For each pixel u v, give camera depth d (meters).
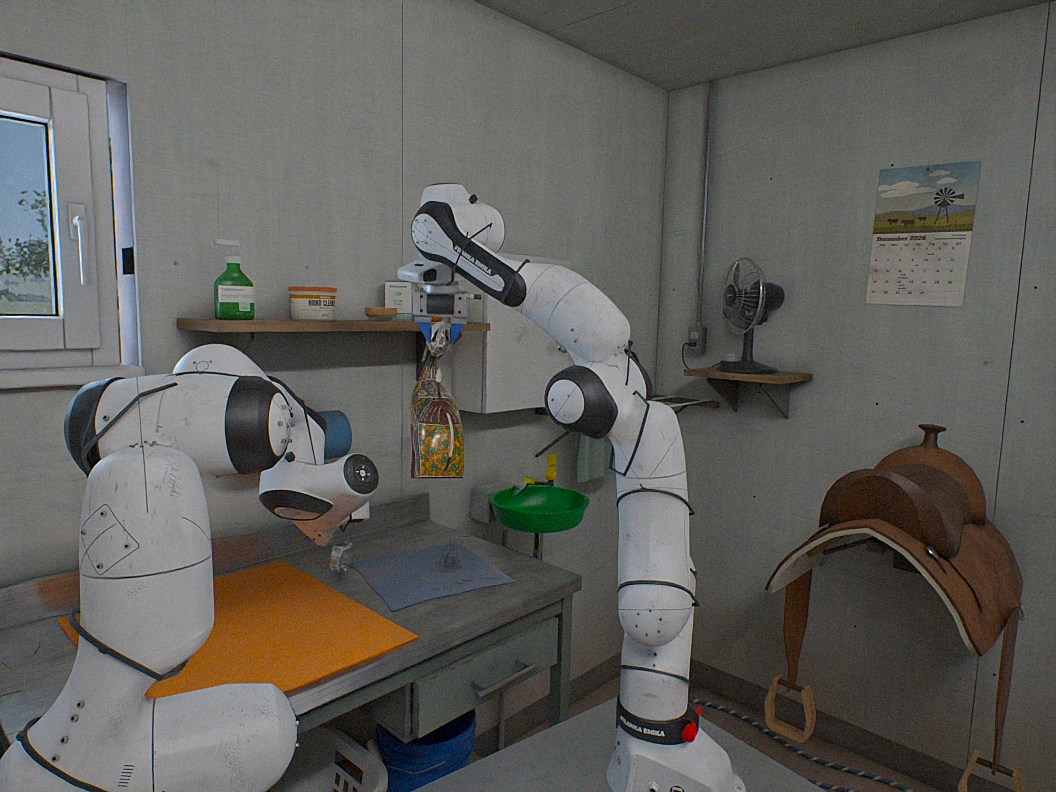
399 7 1.775
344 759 1.861
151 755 0.611
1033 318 1.949
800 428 2.435
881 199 2.198
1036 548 1.983
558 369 2.150
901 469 2.007
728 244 2.575
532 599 1.472
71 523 1.350
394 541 1.798
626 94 2.508
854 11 1.960
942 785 2.196
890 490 1.685
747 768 1.166
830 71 2.280
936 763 2.204
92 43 1.296
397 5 1.770
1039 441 1.960
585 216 2.407
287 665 1.156
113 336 1.392
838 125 2.275
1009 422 2.006
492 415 2.170
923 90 2.098
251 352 1.580
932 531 1.649
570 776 1.135
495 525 2.230
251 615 1.339
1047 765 2.002
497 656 1.426
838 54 2.259
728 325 2.453
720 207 2.587
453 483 2.078
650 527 1.025
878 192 2.203
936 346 2.123
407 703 1.289
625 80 2.495
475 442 2.127
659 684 1.054
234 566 1.576
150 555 0.601
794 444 2.455
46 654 1.181
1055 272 1.908
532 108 2.164
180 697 0.665
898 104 2.148
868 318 2.253
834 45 2.206
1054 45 1.874
